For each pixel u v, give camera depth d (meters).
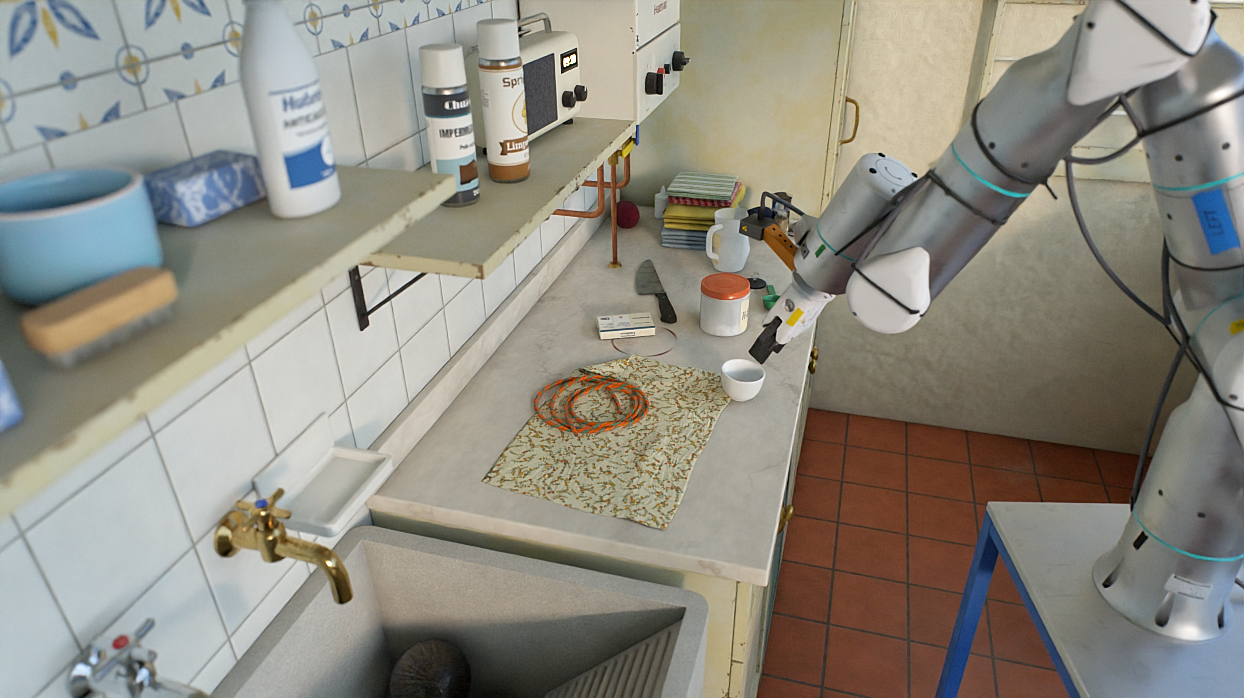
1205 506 0.938
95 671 0.731
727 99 2.092
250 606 1.016
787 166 2.134
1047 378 2.691
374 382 1.225
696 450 1.311
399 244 1.001
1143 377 2.602
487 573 1.148
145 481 0.832
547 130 1.375
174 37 0.793
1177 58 0.738
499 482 1.246
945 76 2.335
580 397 1.449
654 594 1.091
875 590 2.230
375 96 1.132
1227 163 0.824
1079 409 2.713
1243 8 2.071
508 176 1.185
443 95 1.032
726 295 1.586
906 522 2.462
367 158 1.132
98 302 0.524
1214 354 0.882
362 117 1.109
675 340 1.623
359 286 1.143
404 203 0.776
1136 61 0.753
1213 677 0.965
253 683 0.992
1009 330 2.647
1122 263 2.451
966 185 0.900
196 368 0.541
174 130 0.810
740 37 2.011
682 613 1.080
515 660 1.223
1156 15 0.727
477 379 1.505
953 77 2.331
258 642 1.030
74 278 0.576
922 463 2.706
